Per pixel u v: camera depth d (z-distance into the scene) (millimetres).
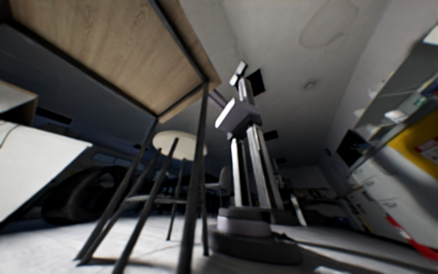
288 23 1690
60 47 510
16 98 1067
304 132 3703
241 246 401
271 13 1618
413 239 1568
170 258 367
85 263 372
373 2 1636
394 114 1166
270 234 519
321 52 1959
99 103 3110
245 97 1011
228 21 1662
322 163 5198
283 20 1667
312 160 5520
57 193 1232
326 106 2829
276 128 3574
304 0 1560
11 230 1455
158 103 692
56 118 3738
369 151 1370
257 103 2787
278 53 1947
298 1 1561
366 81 2031
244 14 1621
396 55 1649
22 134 1027
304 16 1653
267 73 2199
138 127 3907
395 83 1497
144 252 416
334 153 3777
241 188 828
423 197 1165
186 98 603
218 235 448
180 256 191
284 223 529
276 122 3344
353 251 832
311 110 2934
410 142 1027
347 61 2083
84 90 2818
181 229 809
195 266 323
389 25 1658
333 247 812
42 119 3883
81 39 476
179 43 413
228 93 2583
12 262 489
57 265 398
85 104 3187
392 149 1151
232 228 508
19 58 2434
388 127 1691
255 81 2298
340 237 1477
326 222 4968
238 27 1712
